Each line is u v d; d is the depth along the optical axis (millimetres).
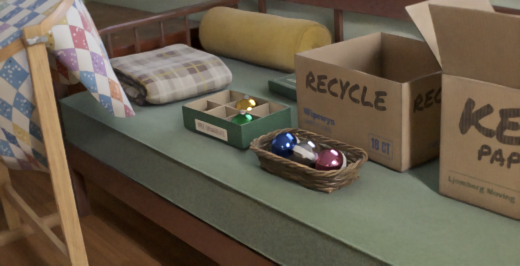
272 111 1773
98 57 1654
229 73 2077
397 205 1330
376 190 1397
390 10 1985
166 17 2394
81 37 1604
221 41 2374
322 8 2292
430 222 1259
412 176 1447
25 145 1650
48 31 1513
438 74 1441
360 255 1237
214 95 1856
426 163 1505
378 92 1445
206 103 1844
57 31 1534
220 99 1874
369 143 1518
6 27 1568
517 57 1100
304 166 1386
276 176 1496
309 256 1364
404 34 2048
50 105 1514
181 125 1840
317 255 1341
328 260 1318
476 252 1151
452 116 1269
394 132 1439
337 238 1272
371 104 1475
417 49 1714
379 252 1209
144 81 1961
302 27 2109
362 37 1771
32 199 2552
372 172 1481
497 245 1163
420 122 1449
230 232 1581
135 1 3282
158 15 2375
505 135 1193
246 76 2225
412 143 1452
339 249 1281
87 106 2087
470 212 1278
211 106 1832
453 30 1168
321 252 1328
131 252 2144
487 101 1200
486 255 1139
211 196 1599
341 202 1359
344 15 2222
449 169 1314
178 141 1737
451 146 1293
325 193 1401
